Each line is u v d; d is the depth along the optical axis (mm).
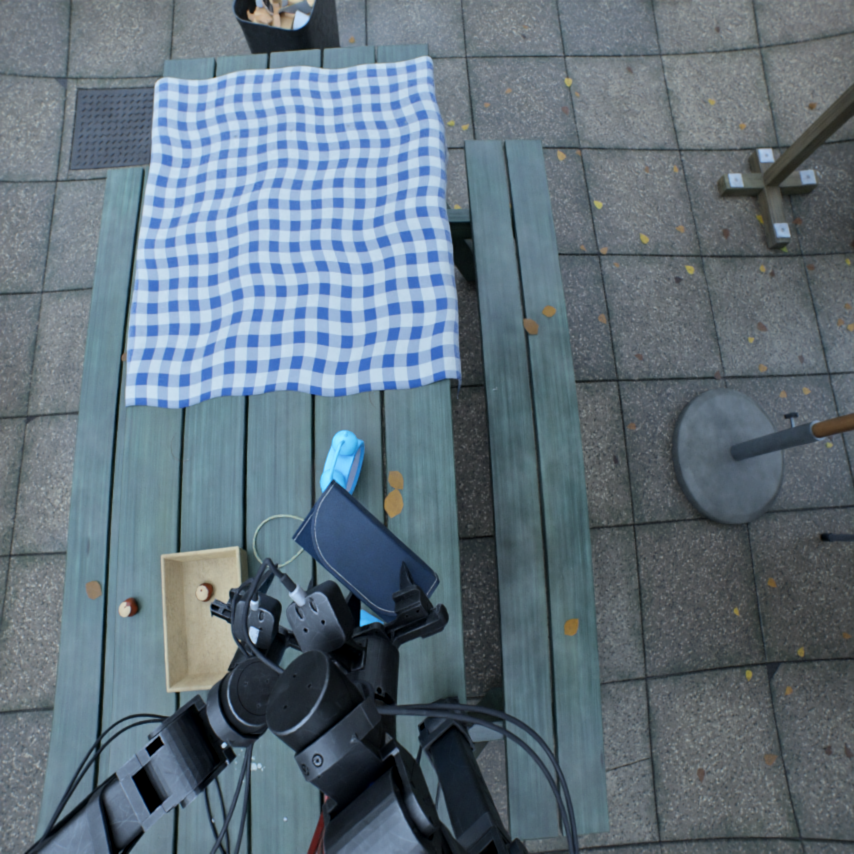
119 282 1236
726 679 1473
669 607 1516
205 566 805
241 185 949
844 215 1792
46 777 1012
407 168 955
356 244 922
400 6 1974
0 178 1804
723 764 1426
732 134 1861
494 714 345
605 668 1482
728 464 1528
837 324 1704
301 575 810
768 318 1709
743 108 1885
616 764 1427
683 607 1515
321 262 915
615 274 1732
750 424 1559
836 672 1478
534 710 1048
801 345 1690
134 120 1859
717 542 1554
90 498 1128
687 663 1482
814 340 1694
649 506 1577
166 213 938
